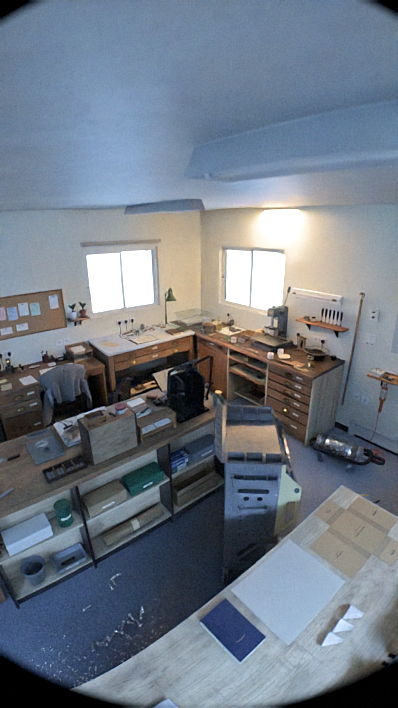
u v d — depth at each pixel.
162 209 3.070
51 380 3.379
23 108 0.530
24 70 0.386
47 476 1.937
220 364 4.442
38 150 0.856
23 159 0.953
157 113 0.611
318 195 2.342
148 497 2.625
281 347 3.982
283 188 1.945
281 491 1.906
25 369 3.746
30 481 1.899
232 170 0.845
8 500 1.744
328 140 0.573
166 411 2.445
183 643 1.091
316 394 3.405
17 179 1.334
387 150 0.550
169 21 0.303
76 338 4.267
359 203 2.981
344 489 1.840
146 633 1.806
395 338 3.059
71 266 3.995
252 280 4.609
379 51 0.340
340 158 0.625
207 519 2.679
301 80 0.452
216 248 4.905
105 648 1.699
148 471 2.430
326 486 3.004
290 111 0.595
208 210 4.863
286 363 3.532
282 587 1.304
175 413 2.413
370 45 0.329
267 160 0.675
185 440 2.734
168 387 2.545
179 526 2.611
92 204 3.165
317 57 0.376
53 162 1.038
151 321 4.948
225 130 0.737
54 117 0.597
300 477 3.132
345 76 0.425
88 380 4.486
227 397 4.464
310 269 3.754
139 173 1.360
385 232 3.019
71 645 1.693
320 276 3.674
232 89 0.496
